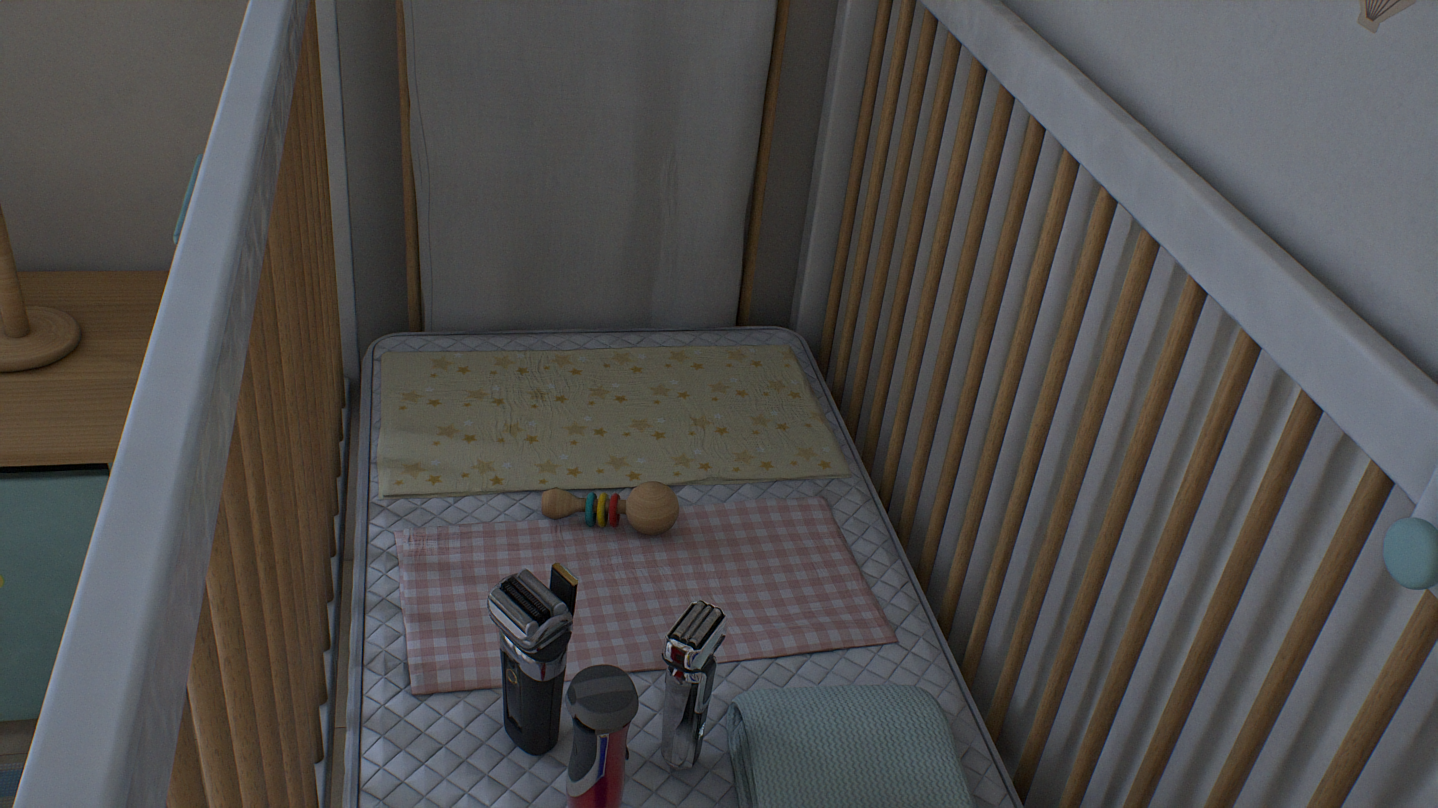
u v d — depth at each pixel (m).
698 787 1.063
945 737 1.076
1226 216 0.816
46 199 1.540
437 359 1.535
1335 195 0.764
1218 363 0.882
